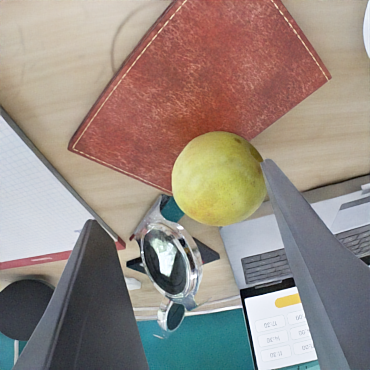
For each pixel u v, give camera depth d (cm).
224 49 11.9
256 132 16.6
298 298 40.6
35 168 16.9
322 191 23.2
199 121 15.5
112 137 15.7
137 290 43.0
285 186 5.3
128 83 12.9
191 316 68.3
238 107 14.9
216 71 12.9
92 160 17.0
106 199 21.7
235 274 36.1
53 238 24.8
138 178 19.0
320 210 24.0
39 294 32.7
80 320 5.7
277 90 14.1
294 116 16.6
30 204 20.0
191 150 13.9
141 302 49.9
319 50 12.8
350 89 15.0
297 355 38.0
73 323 5.4
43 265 31.6
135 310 52.8
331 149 19.6
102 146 16.2
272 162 6.0
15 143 14.9
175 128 15.7
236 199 13.3
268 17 10.7
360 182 22.5
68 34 11.0
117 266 7.8
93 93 13.8
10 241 24.6
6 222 21.7
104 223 24.3
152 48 11.6
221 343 63.4
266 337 40.0
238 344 62.8
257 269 35.7
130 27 11.2
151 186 21.0
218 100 14.4
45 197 19.5
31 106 13.7
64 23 10.5
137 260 31.4
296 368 37.5
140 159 17.5
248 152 13.6
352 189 22.4
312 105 15.9
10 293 32.0
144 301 49.4
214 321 66.9
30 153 15.7
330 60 13.3
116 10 10.4
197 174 13.3
